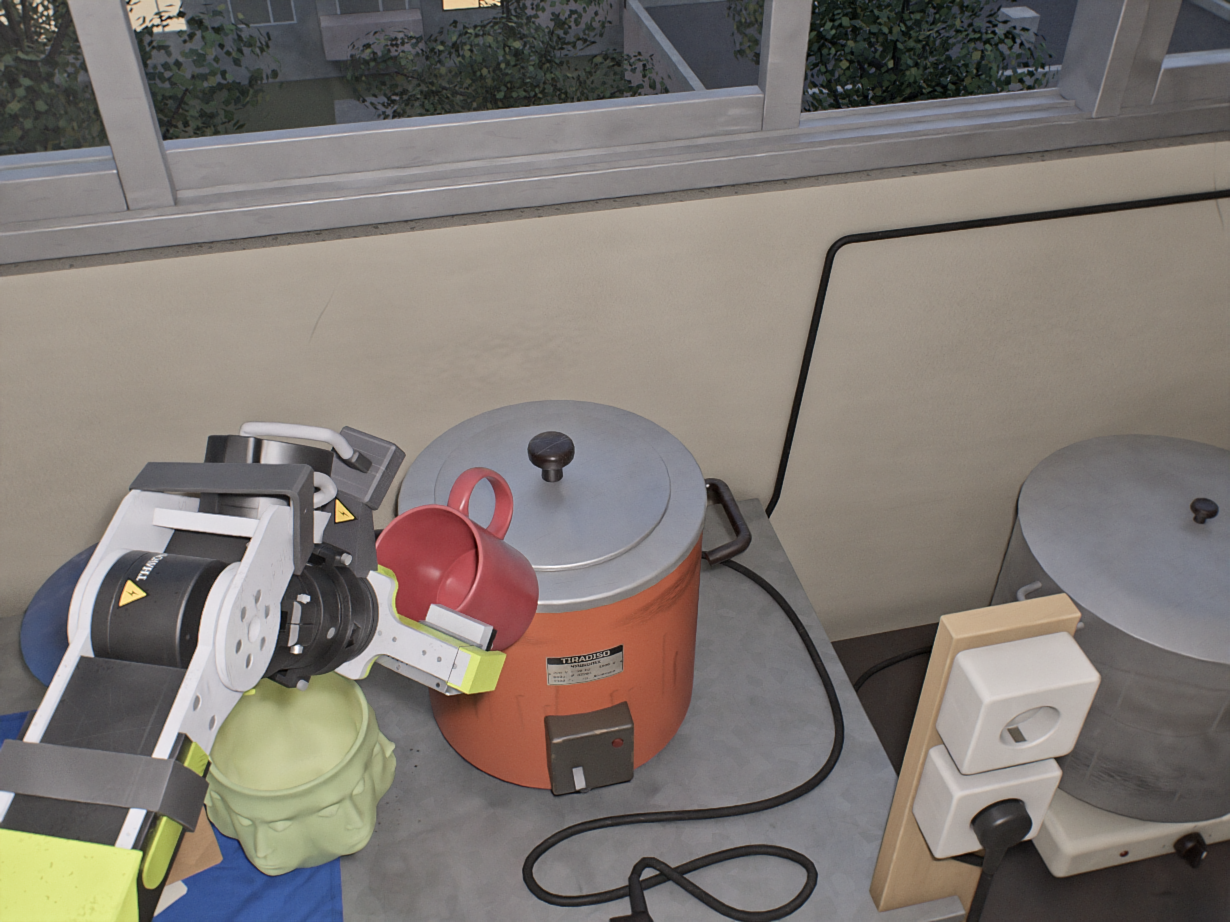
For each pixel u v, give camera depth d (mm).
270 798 877
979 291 1249
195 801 458
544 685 905
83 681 469
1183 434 1472
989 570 1556
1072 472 1203
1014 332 1298
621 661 906
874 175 1140
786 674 1133
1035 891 1233
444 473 945
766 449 1324
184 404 1112
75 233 1004
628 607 871
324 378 1130
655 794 1027
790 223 1140
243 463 529
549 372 1187
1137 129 1188
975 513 1476
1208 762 1110
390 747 980
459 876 966
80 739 454
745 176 1119
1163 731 1094
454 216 1077
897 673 1467
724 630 1179
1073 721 746
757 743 1070
